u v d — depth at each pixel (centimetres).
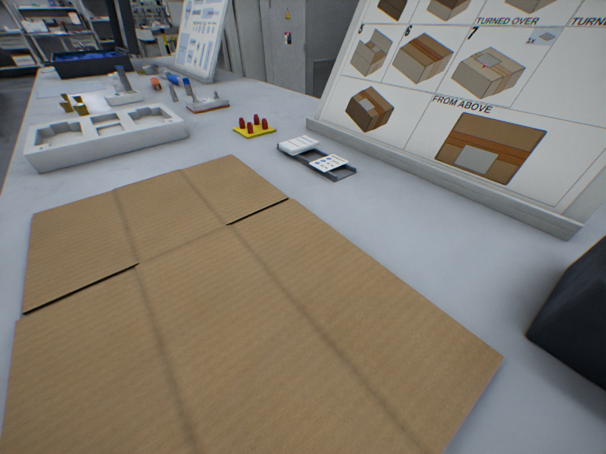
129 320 19.5
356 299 20.6
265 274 22.7
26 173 40.0
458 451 14.0
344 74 47.2
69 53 122.3
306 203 32.3
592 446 14.0
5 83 503.6
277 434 14.1
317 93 247.4
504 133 30.4
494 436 14.4
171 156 43.8
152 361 17.2
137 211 30.4
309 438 13.9
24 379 16.5
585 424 14.7
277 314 19.7
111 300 20.9
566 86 26.8
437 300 21.2
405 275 23.3
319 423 14.4
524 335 18.8
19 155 45.3
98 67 104.2
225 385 16.0
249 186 34.3
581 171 26.0
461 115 33.7
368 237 27.2
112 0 121.6
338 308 20.0
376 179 36.6
